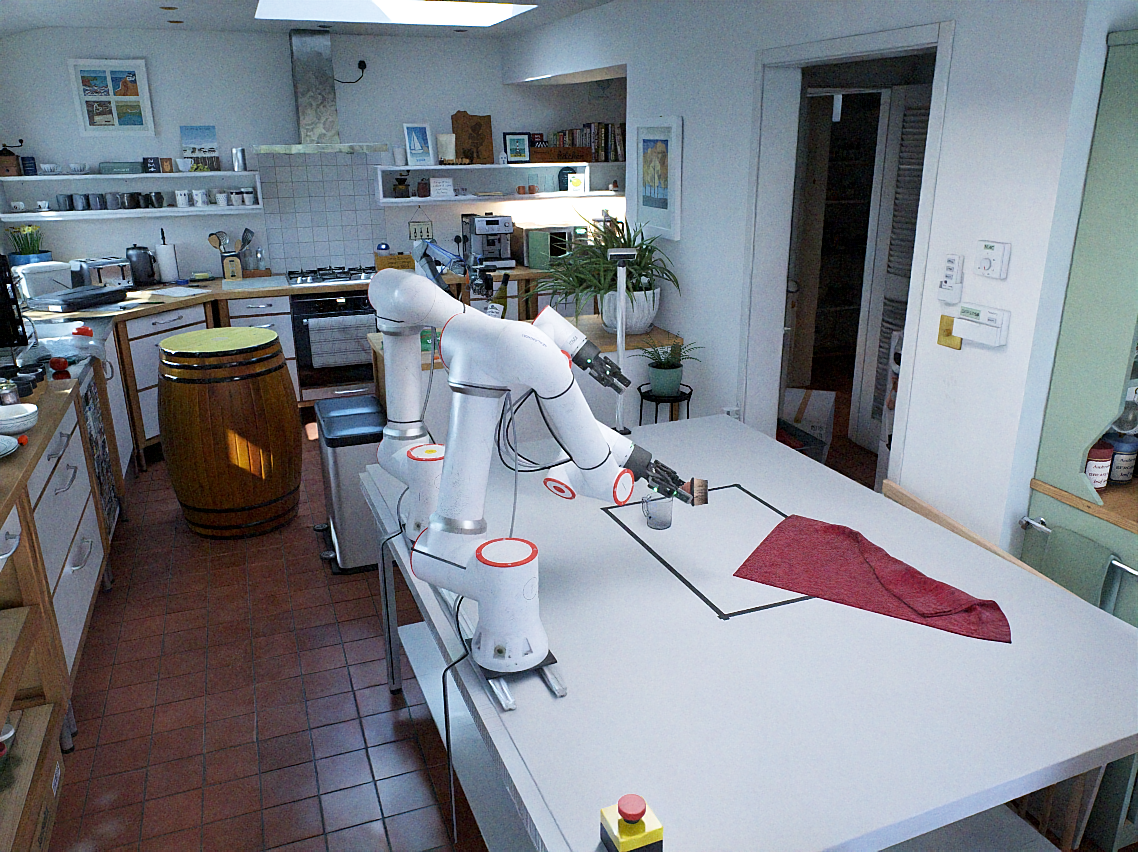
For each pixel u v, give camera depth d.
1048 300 2.191
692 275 3.834
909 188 4.605
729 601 1.921
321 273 5.593
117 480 4.199
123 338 4.665
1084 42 1.994
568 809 1.336
